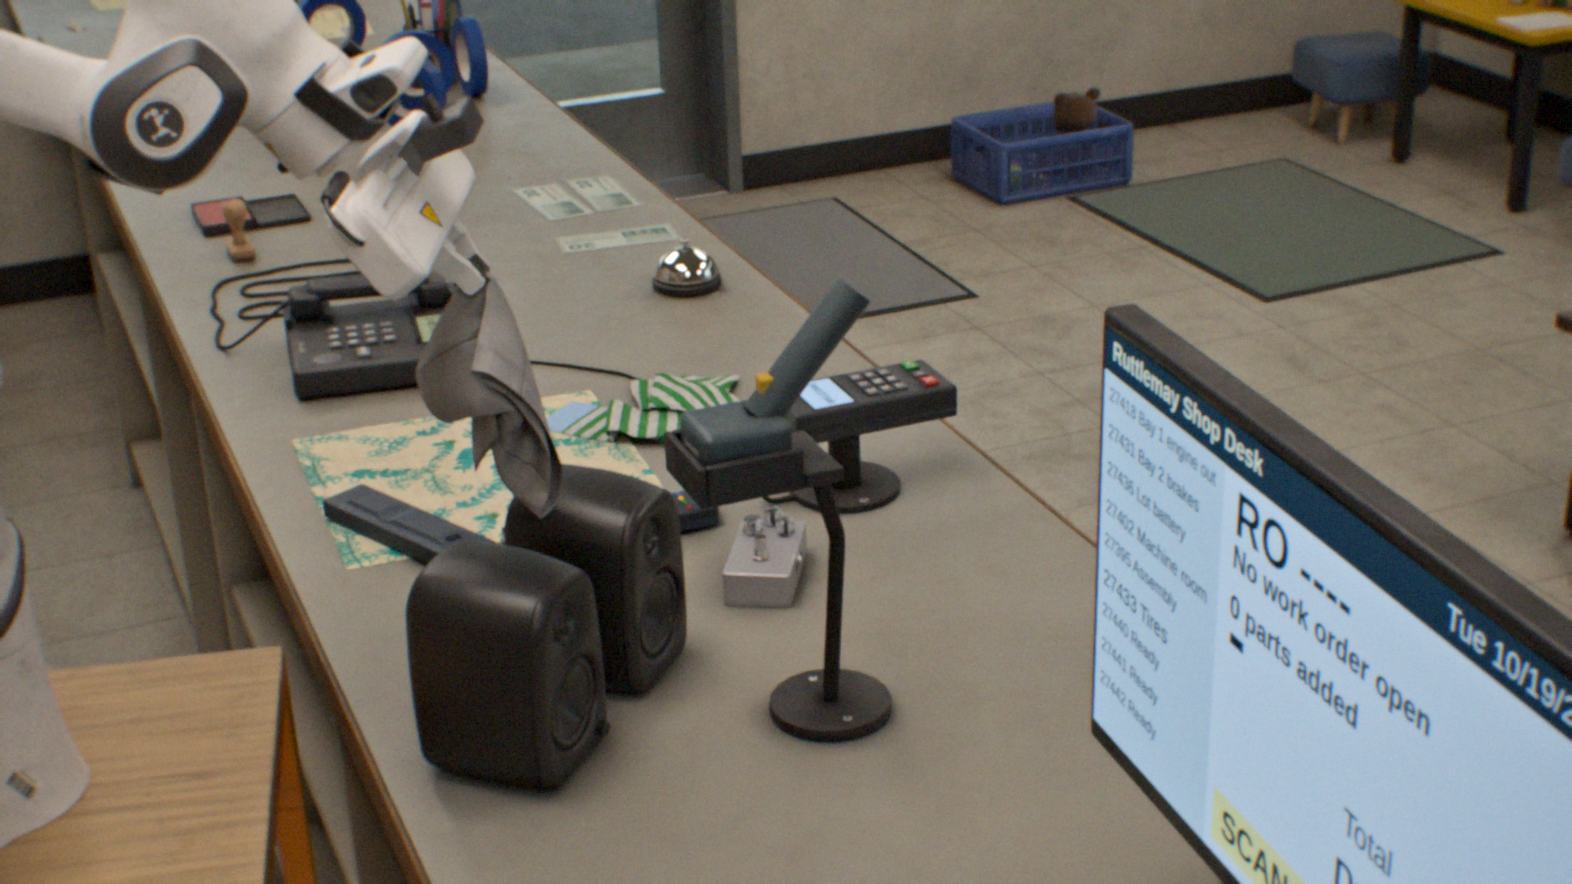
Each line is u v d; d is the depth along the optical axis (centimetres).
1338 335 495.3
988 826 166.5
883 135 613.3
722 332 259.8
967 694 183.9
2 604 162.9
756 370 248.9
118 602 398.8
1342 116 621.2
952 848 164.0
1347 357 483.6
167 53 153.4
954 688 184.8
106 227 420.5
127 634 387.9
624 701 184.7
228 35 154.7
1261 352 487.8
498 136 336.1
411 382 246.6
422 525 209.8
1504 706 104.3
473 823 169.1
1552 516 411.3
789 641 192.9
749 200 596.1
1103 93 635.4
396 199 160.5
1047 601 197.9
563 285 276.0
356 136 158.1
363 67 158.3
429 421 238.6
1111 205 580.6
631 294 272.3
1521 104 555.1
